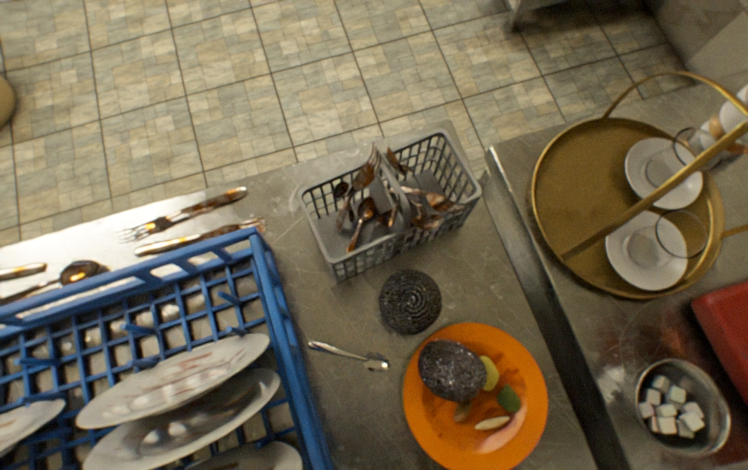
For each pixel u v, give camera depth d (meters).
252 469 0.524
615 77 1.761
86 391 0.594
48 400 0.560
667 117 0.685
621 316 0.595
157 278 0.617
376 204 0.664
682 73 0.493
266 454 0.536
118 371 0.603
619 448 0.555
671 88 1.747
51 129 1.696
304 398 0.518
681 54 1.776
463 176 0.699
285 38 1.817
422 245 0.665
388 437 0.588
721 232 0.612
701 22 1.662
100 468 0.426
